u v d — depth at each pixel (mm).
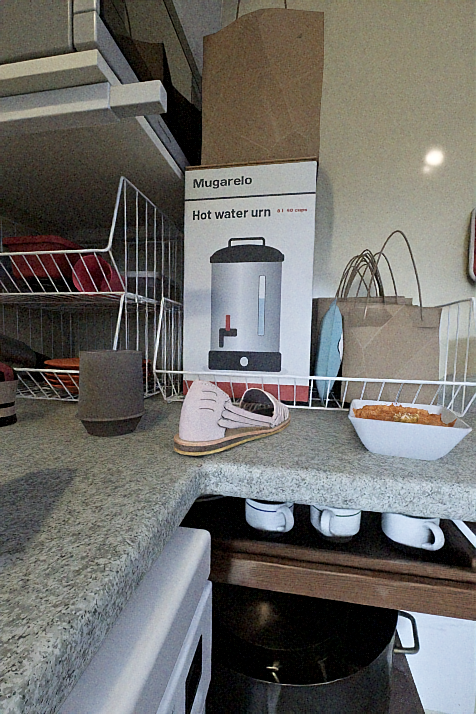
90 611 156
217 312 616
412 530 472
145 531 217
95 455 348
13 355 649
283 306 593
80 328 990
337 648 567
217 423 357
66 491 265
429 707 876
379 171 810
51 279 550
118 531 212
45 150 527
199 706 267
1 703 112
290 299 590
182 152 636
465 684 855
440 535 446
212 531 533
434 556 480
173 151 592
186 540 291
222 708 470
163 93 382
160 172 592
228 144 612
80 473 301
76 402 626
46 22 373
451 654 857
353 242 832
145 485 279
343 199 830
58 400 641
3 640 133
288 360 598
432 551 491
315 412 582
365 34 794
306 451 374
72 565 179
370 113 805
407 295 818
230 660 561
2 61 389
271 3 829
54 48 374
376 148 808
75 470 307
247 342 609
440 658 862
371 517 585
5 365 454
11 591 159
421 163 792
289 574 429
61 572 173
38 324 856
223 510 600
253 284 600
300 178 573
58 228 915
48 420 487
